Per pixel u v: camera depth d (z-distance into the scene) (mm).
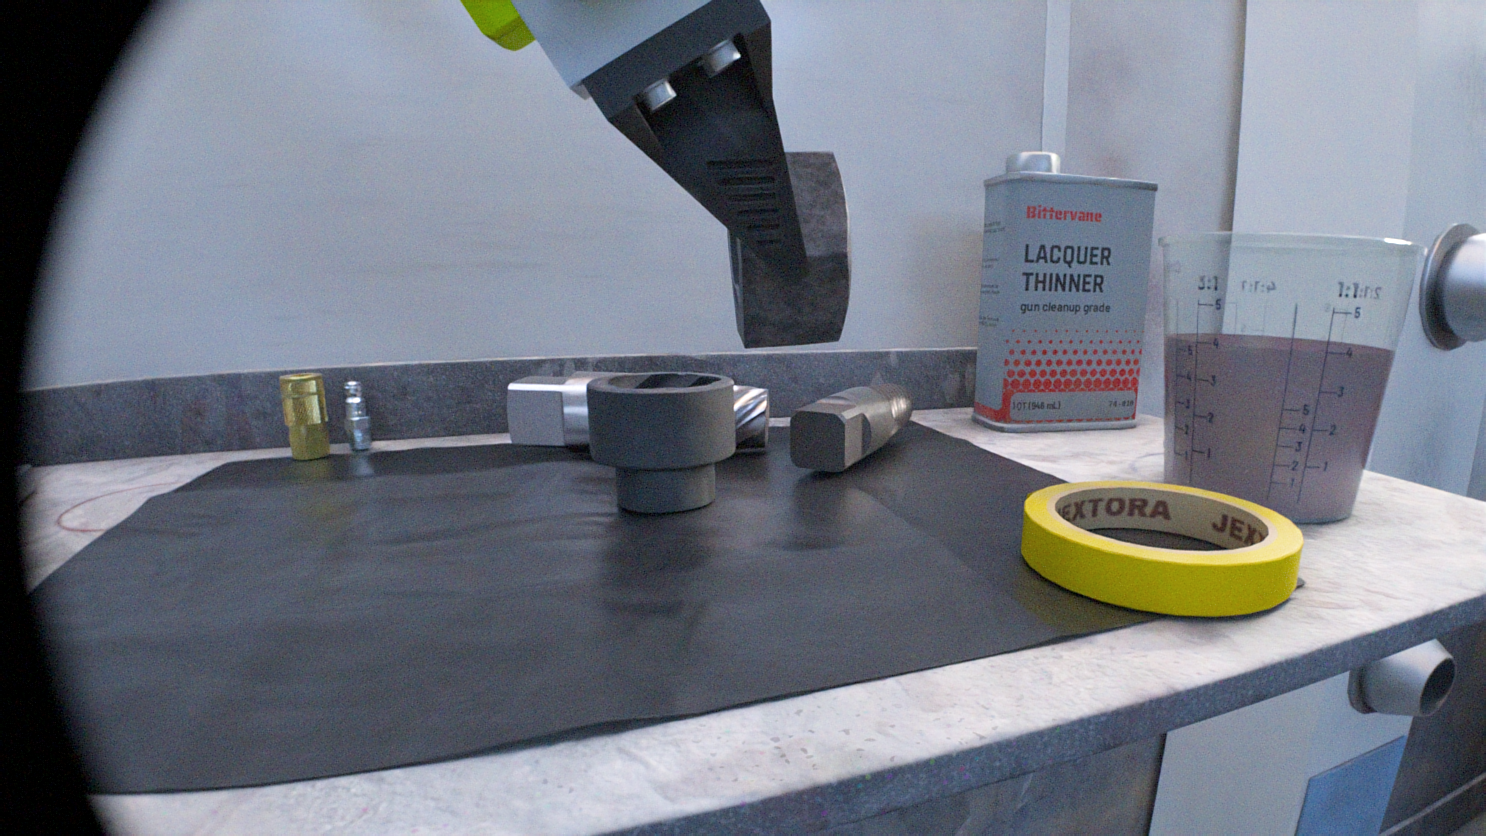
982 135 599
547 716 167
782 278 181
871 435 397
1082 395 523
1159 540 299
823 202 188
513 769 152
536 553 269
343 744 154
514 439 405
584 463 391
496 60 456
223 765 141
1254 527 273
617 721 172
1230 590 226
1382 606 239
